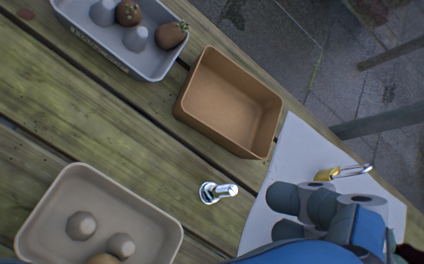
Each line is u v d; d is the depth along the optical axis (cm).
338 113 196.7
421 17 279.7
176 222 40.6
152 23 48.0
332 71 201.8
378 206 18.0
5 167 35.7
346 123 67.5
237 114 53.1
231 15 168.0
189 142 48.0
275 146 56.3
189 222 45.4
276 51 179.8
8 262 8.1
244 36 169.7
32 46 39.5
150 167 44.1
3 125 36.4
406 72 248.1
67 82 40.8
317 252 11.3
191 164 47.4
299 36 192.3
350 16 224.1
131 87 45.0
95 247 38.3
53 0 39.1
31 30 40.4
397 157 219.2
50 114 39.1
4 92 37.1
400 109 58.6
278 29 184.2
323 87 194.4
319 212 20.9
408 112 56.8
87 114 41.3
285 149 57.3
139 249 40.8
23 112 37.6
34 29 40.1
